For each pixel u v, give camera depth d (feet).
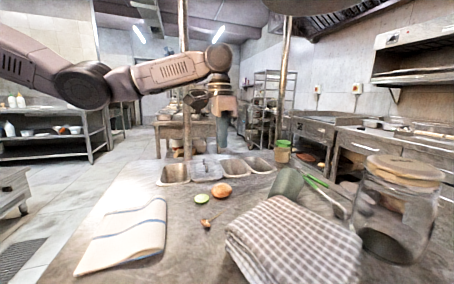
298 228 0.910
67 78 1.119
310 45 9.458
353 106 7.253
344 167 6.576
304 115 7.777
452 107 4.615
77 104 1.224
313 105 9.429
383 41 4.874
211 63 1.275
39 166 8.085
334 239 0.838
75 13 8.593
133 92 1.287
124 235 1.033
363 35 6.744
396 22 5.714
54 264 0.893
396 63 5.499
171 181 2.178
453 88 4.584
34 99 8.753
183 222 1.211
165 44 17.609
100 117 9.914
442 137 3.505
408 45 4.543
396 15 5.706
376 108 6.405
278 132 2.688
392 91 5.901
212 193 1.536
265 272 0.749
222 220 1.242
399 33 4.511
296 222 0.944
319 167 6.401
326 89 8.550
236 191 1.618
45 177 7.104
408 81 4.404
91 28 8.915
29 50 1.053
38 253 3.828
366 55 6.667
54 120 9.275
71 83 1.135
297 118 7.184
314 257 0.763
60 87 1.140
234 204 1.427
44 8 8.208
